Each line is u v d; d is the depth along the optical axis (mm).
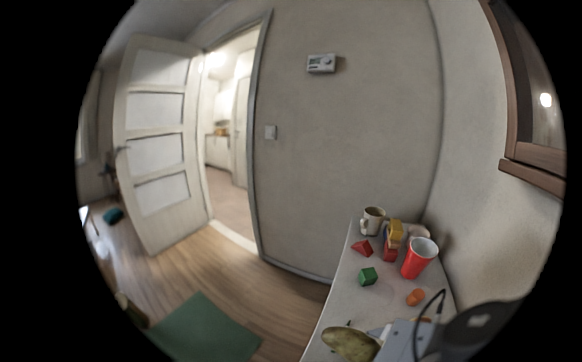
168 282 471
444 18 290
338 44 608
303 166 801
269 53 732
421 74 518
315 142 754
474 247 209
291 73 718
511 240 91
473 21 135
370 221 505
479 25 120
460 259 247
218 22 822
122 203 830
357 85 632
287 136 797
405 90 565
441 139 549
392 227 426
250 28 785
